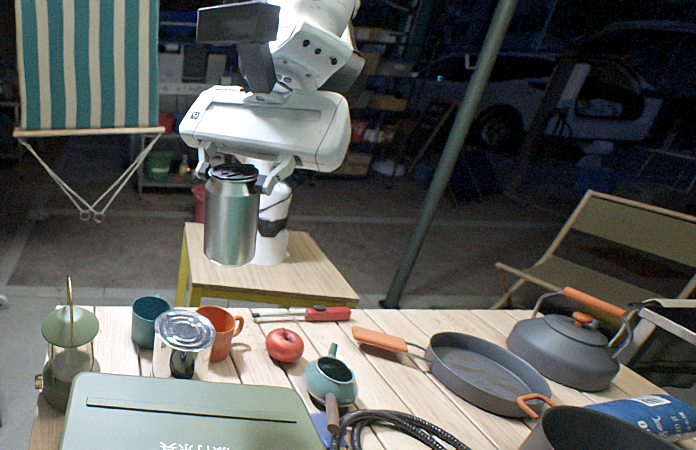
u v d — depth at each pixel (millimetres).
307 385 605
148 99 1565
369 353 714
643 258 2565
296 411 458
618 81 5223
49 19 1411
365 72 493
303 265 1034
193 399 473
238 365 681
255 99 427
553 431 494
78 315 553
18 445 1228
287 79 423
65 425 436
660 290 2166
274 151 397
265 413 452
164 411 454
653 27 4134
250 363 686
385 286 2159
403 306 1981
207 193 433
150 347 708
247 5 316
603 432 470
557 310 1966
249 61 389
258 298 937
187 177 3535
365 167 3832
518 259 2503
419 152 4355
